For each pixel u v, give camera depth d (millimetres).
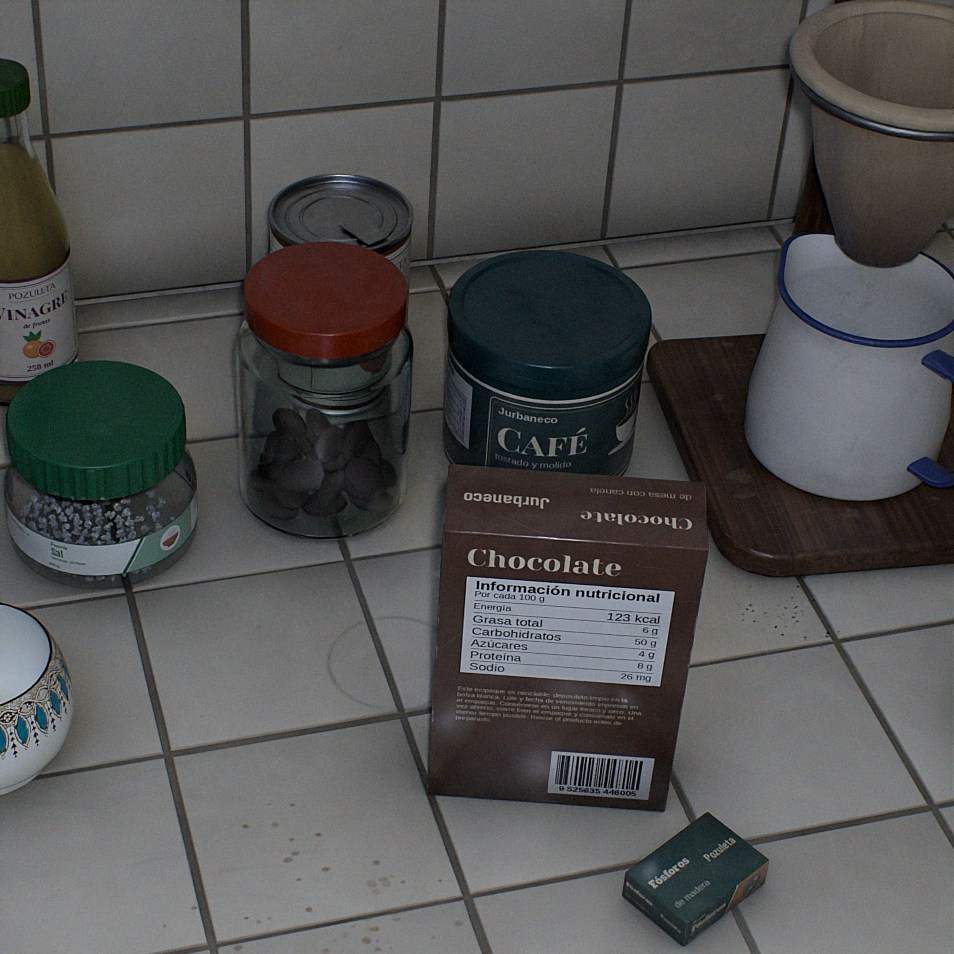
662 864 888
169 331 1185
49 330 1098
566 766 915
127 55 1113
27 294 1077
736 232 1296
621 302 1074
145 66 1120
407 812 924
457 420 1081
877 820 937
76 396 1014
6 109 1024
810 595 1048
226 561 1041
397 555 1052
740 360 1167
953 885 909
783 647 1017
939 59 1018
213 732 953
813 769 956
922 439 1061
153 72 1123
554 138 1222
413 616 1019
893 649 1020
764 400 1075
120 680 975
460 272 1246
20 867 888
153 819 912
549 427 1051
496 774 920
